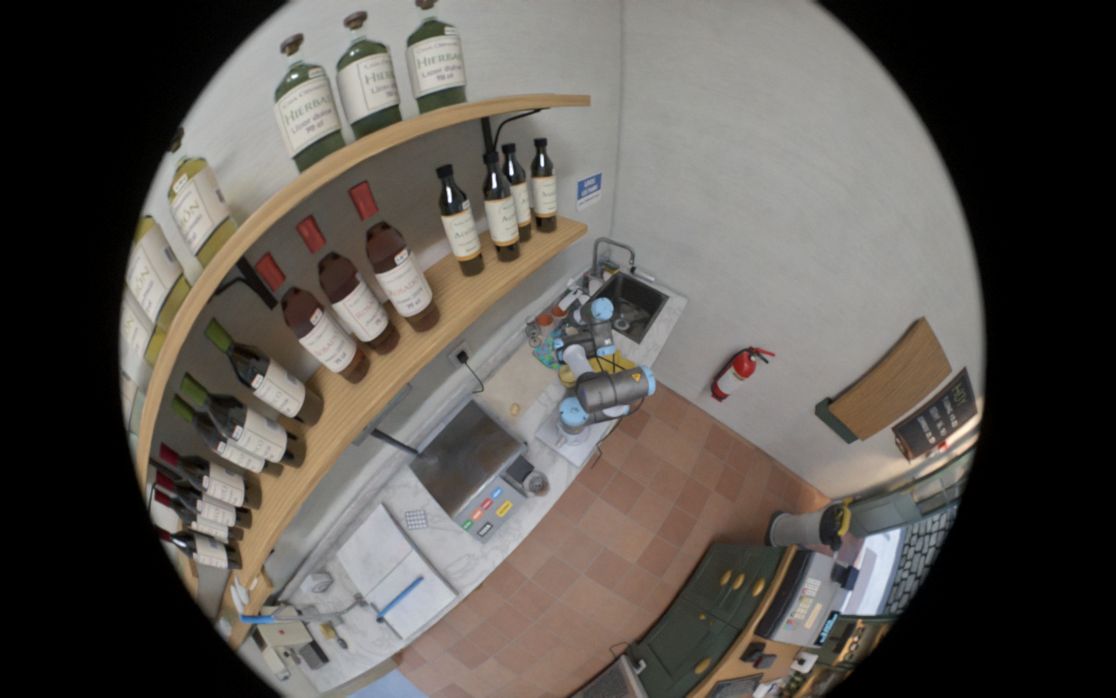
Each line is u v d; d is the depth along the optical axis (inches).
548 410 38.06
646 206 42.41
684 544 49.29
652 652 24.94
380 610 17.56
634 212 45.18
